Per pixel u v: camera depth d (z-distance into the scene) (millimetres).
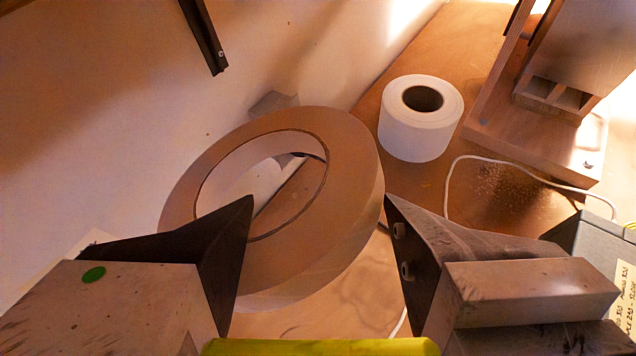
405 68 734
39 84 190
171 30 252
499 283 58
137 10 221
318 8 411
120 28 217
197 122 329
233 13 298
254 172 476
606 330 56
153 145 294
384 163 567
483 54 739
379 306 417
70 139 223
